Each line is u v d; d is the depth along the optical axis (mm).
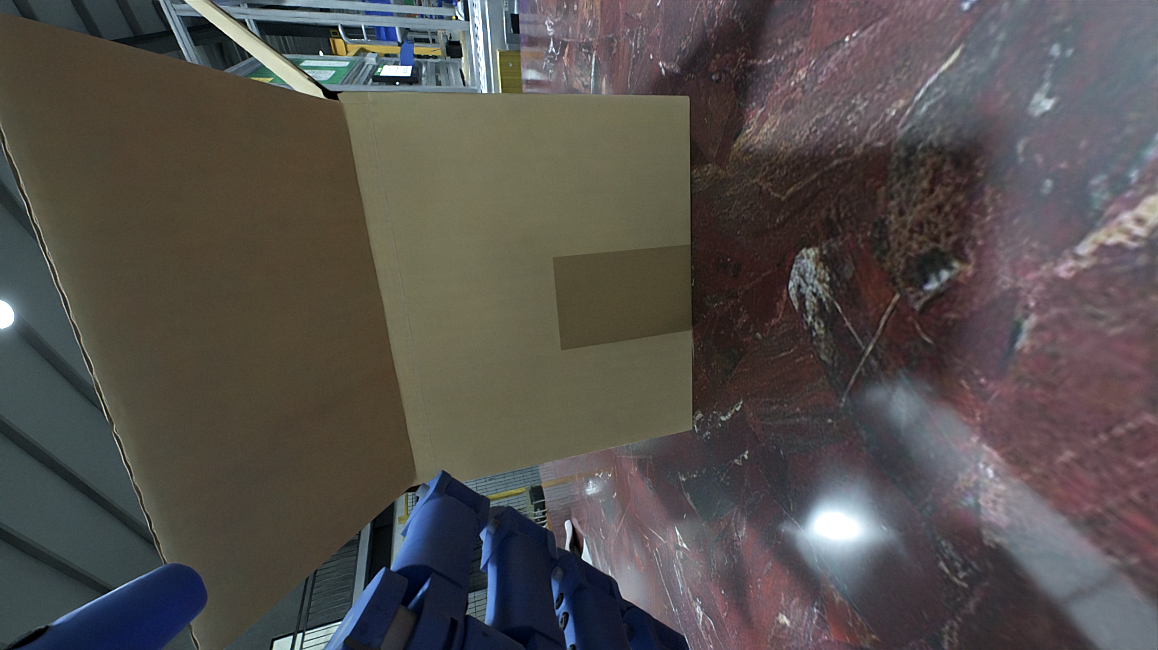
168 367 118
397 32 2881
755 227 181
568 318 222
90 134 103
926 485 124
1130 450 83
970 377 109
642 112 210
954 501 117
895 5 114
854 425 146
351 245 177
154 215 115
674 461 298
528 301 214
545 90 526
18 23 93
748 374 200
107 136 106
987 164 99
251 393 139
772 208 170
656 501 344
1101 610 90
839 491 156
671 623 349
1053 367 93
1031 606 103
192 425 124
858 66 126
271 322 145
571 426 237
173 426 119
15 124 93
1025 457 100
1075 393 90
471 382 214
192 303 123
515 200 201
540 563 91
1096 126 82
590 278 221
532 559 90
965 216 105
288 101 151
